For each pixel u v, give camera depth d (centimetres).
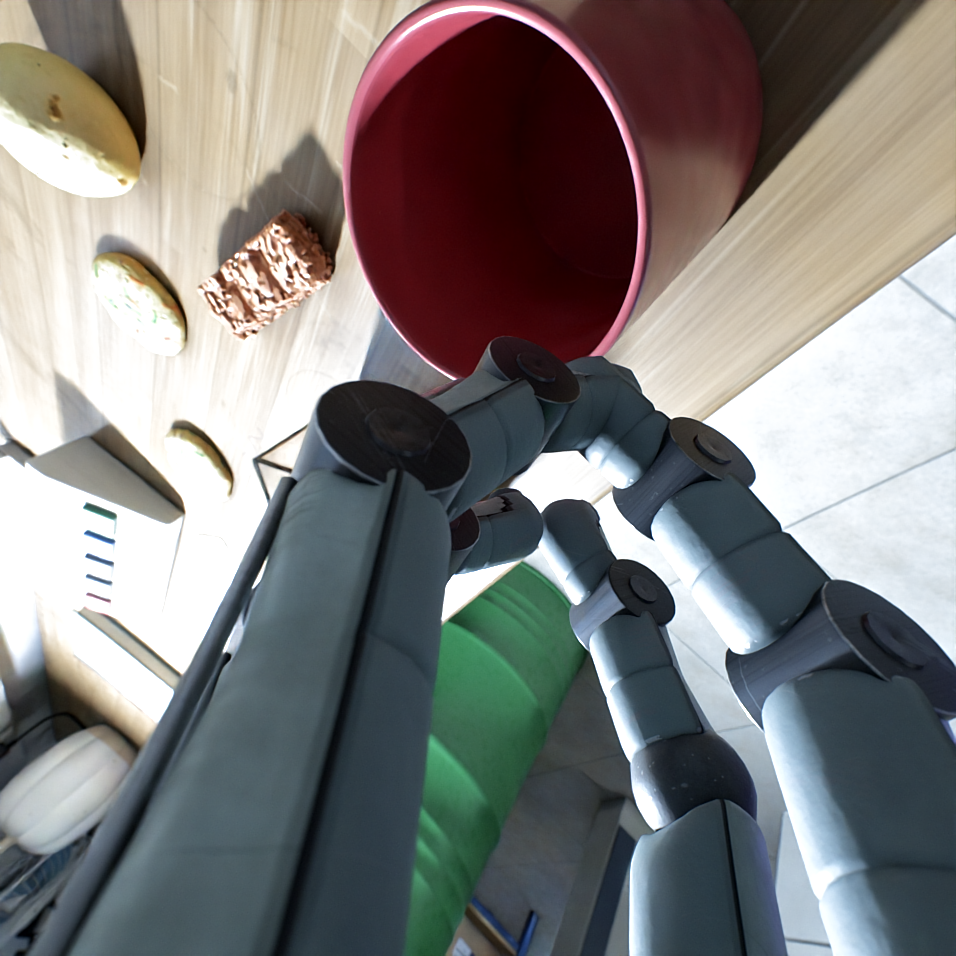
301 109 26.0
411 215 17.5
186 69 28.0
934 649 7.9
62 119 28.6
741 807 9.7
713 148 14.8
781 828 161.3
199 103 28.6
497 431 7.4
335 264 29.7
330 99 25.1
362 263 16.3
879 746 6.5
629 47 12.2
